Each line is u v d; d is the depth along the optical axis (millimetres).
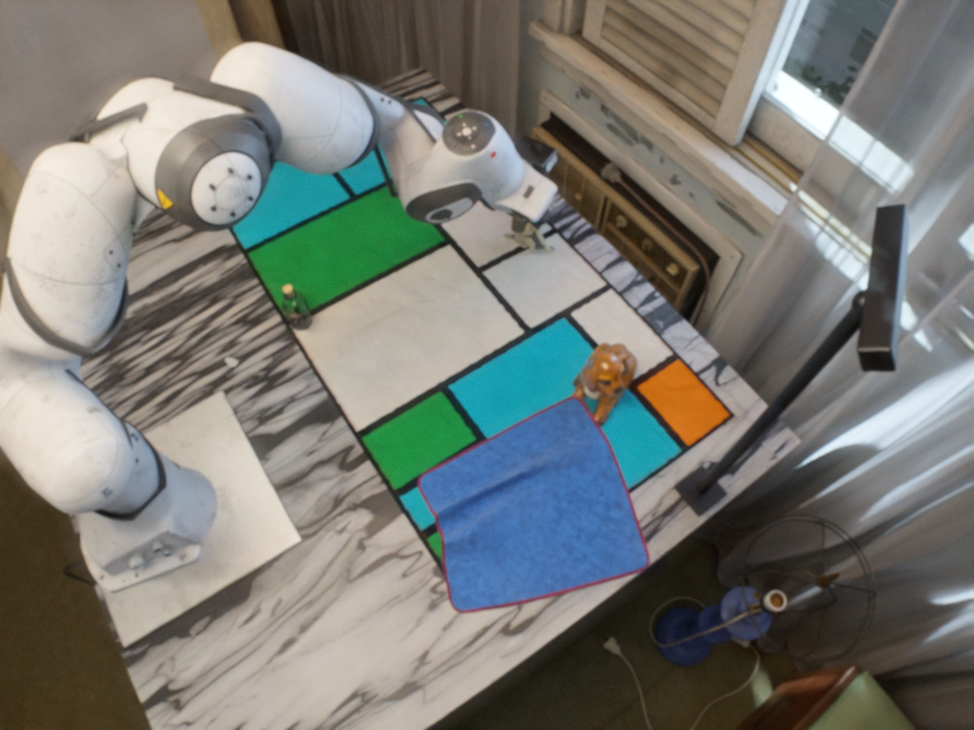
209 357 1052
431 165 822
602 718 1511
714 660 1579
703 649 1558
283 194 1240
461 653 829
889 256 475
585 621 1631
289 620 845
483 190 879
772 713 1332
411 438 983
